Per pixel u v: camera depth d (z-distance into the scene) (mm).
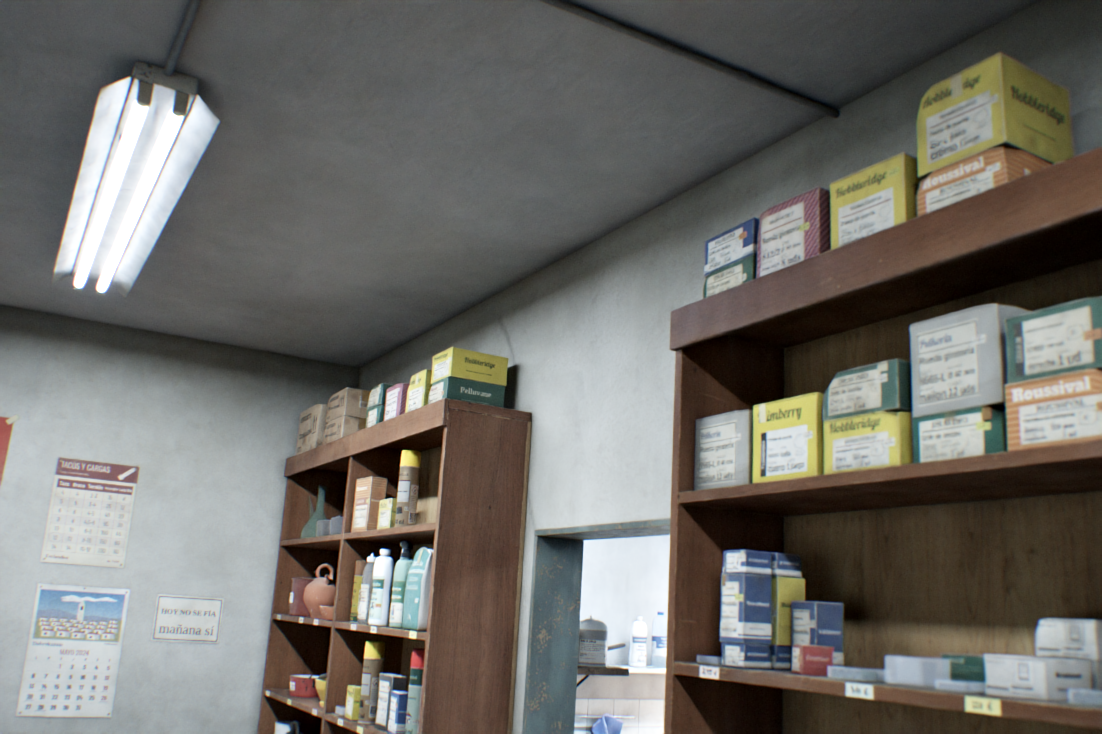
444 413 2804
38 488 3753
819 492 1554
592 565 4912
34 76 2062
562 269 2939
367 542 3479
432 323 3708
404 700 2845
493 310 3321
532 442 2919
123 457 3925
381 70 1966
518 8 1736
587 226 2695
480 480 2822
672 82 1946
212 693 3931
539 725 2691
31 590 3679
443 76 1975
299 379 4342
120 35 1891
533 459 2896
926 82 1811
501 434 2882
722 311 1760
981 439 1316
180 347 4112
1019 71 1411
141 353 4030
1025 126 1394
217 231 2895
